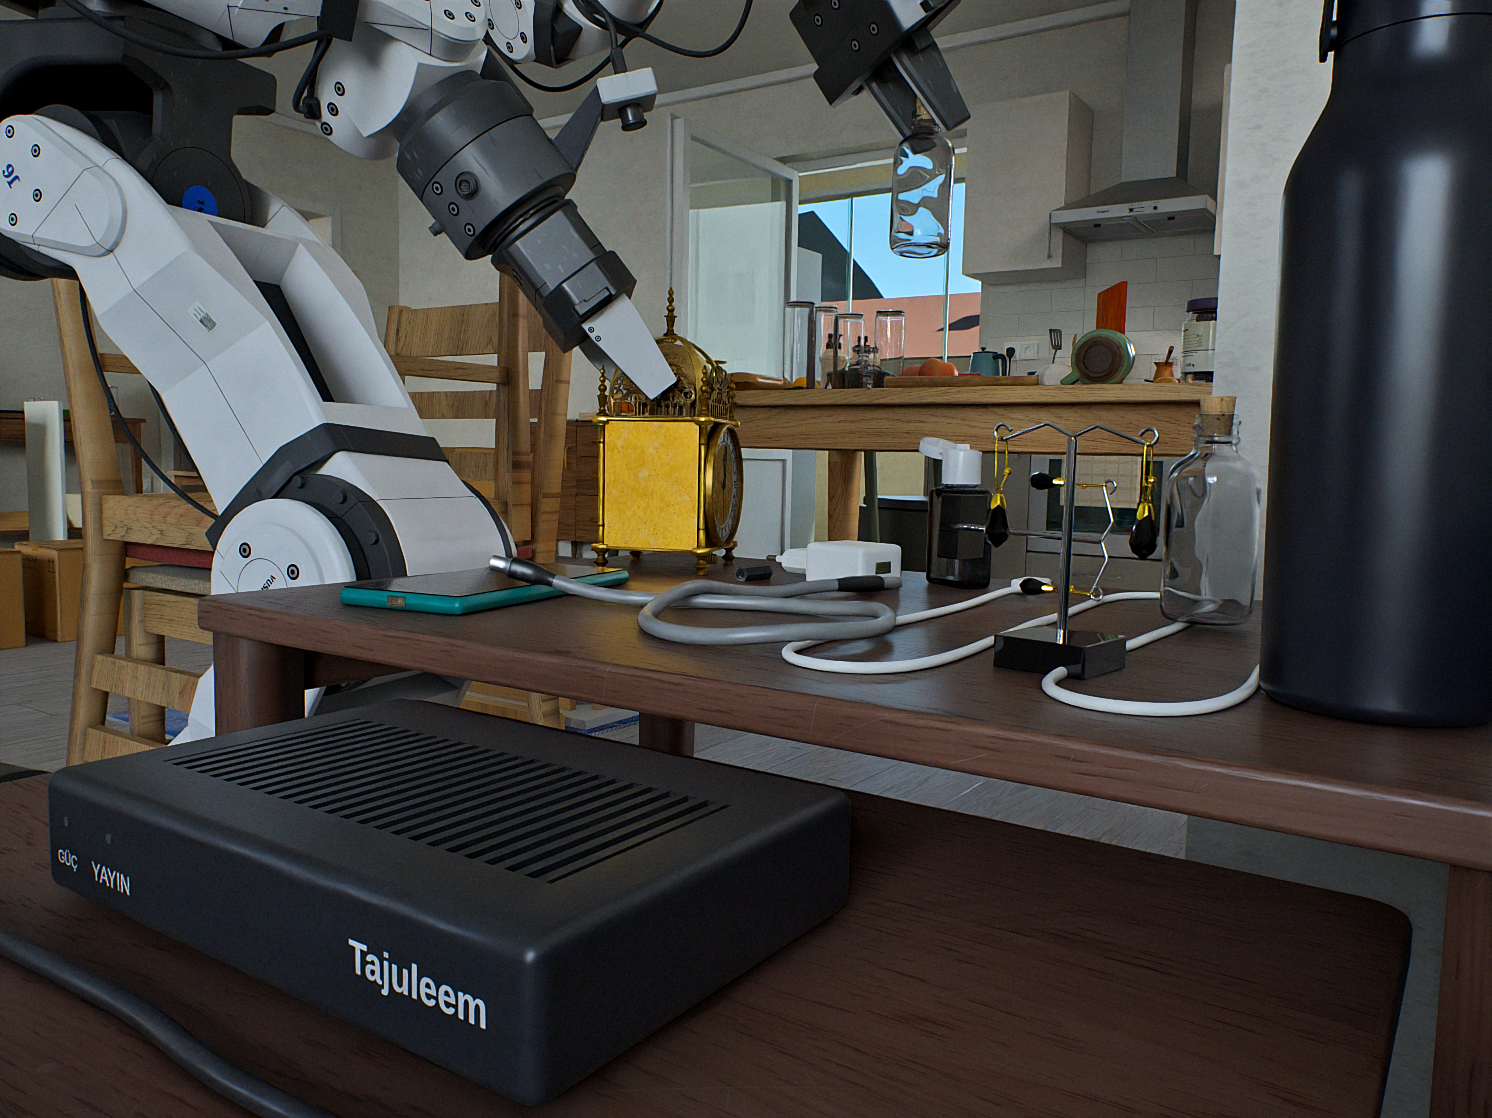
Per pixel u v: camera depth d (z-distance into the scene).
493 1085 0.225
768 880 0.284
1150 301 4.798
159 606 1.570
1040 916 0.331
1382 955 0.309
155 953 0.294
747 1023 0.265
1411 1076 0.634
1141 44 4.568
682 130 4.923
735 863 0.272
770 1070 0.245
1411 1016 0.632
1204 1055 0.255
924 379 1.960
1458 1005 0.264
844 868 0.319
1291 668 0.337
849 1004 0.275
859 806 0.431
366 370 0.807
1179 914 0.334
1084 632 0.411
